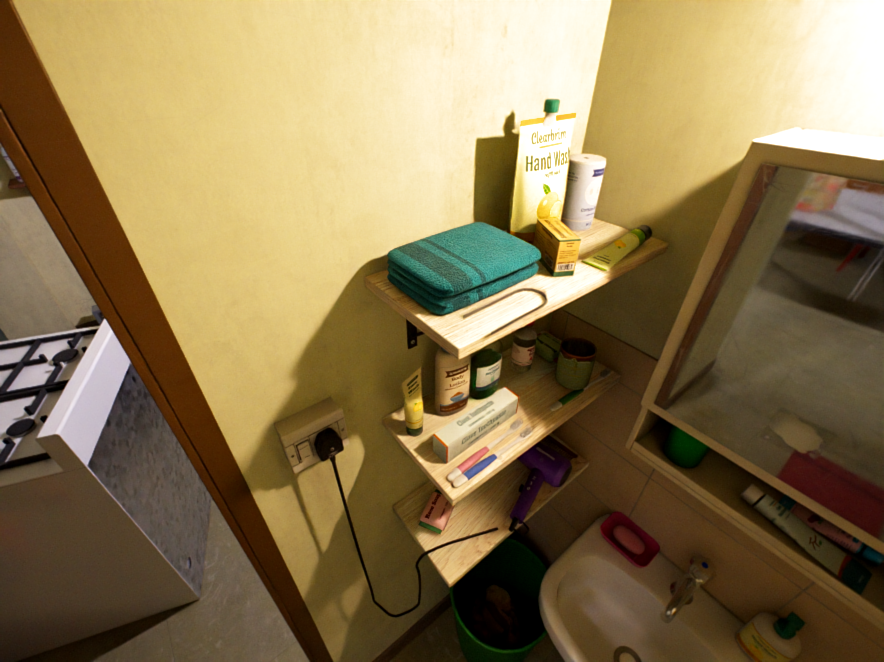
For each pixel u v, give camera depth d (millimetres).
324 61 432
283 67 411
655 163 680
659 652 927
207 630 1529
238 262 475
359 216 545
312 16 406
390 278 572
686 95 610
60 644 1478
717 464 747
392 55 473
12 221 2527
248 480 645
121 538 1283
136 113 359
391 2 445
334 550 899
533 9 562
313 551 850
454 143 585
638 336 826
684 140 634
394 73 484
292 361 589
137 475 1337
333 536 871
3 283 2567
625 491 1009
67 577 1300
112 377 1309
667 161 664
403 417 780
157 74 356
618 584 983
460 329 486
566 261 579
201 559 1702
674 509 907
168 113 373
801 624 724
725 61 560
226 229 450
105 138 354
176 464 1651
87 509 1173
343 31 430
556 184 632
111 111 349
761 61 531
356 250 568
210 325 490
